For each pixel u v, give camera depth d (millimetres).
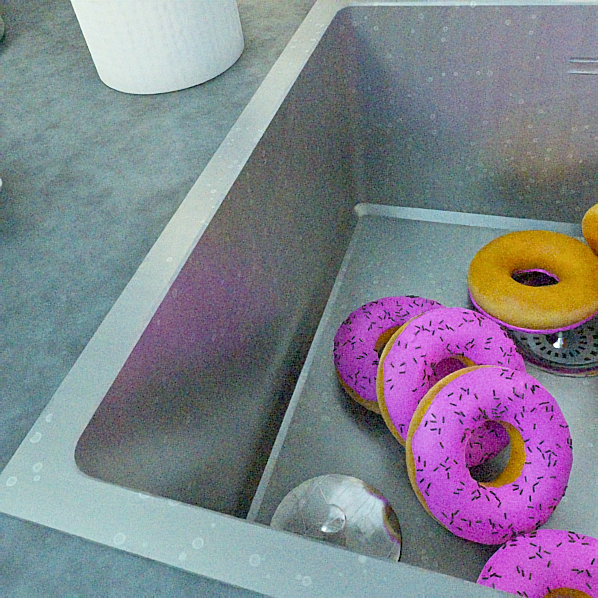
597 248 484
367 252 575
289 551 194
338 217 562
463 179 554
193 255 304
